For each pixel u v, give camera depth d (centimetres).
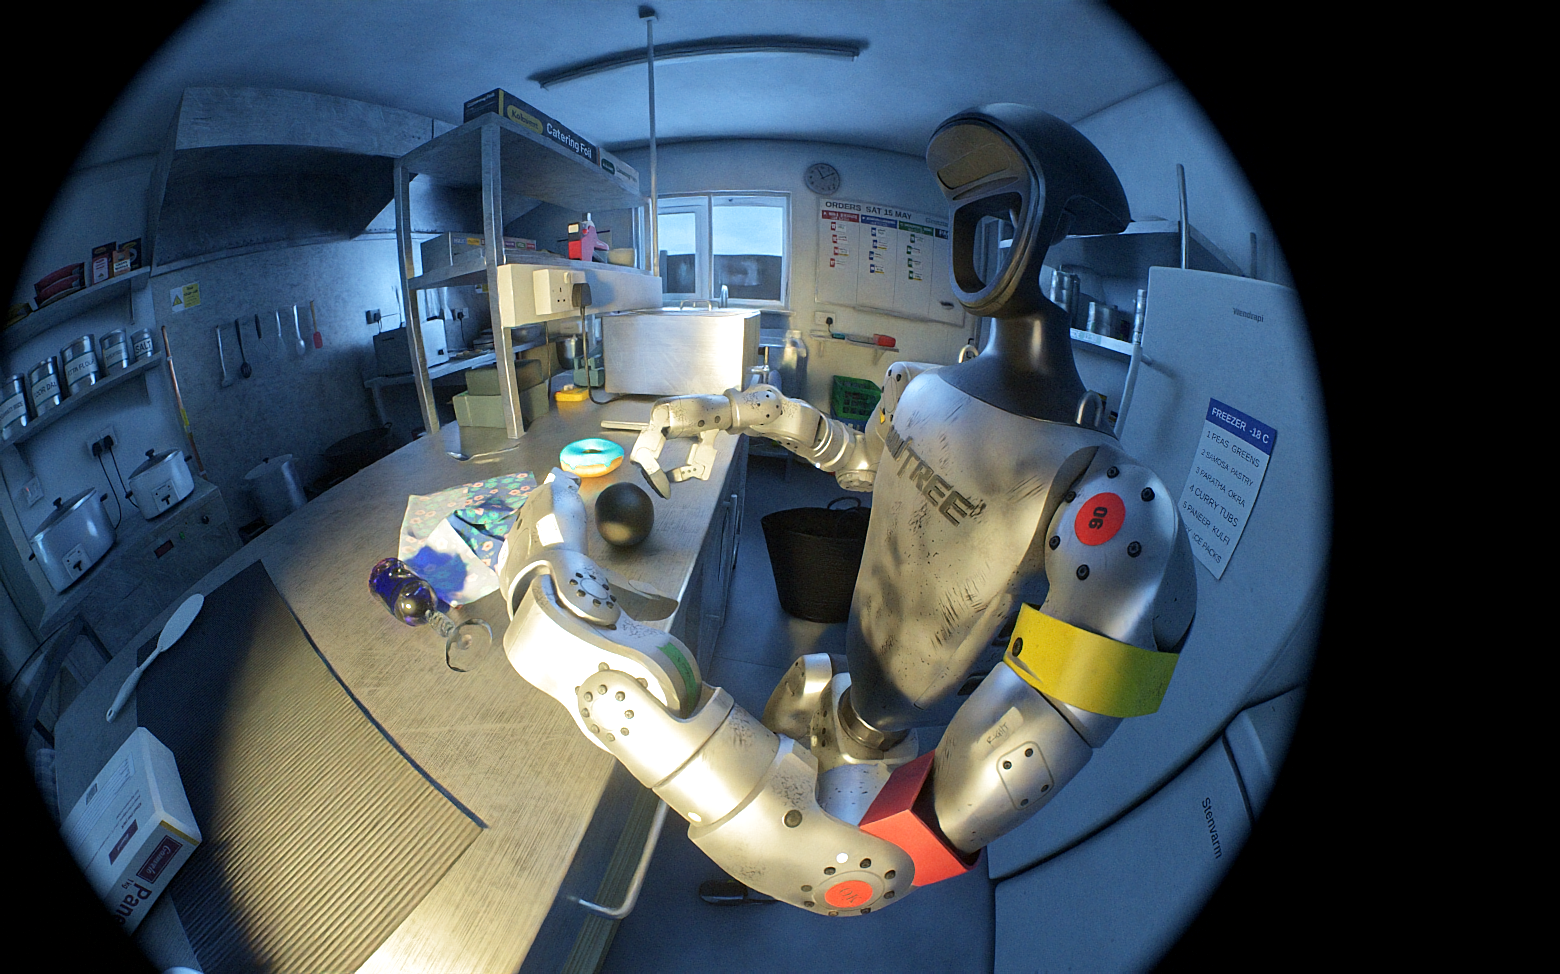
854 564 129.1
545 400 88.1
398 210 55.9
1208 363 17.9
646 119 171.1
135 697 14.4
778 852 11.6
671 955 52.4
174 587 66.7
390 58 63.5
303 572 37.5
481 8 53.0
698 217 241.2
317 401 164.3
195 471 99.6
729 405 41.5
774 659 134.0
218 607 29.3
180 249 60.0
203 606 28.8
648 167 226.1
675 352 89.0
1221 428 17.1
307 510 51.9
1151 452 36.4
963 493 17.6
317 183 113.1
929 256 198.4
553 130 62.9
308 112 55.3
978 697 11.9
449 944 10.4
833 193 200.6
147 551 55.7
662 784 14.3
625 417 78.2
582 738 23.4
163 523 61.5
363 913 10.2
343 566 39.0
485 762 21.2
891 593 25.0
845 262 223.2
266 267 110.0
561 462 58.7
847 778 15.1
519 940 11.5
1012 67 43.0
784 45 83.1
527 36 76.7
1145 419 37.5
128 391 58.2
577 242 91.3
